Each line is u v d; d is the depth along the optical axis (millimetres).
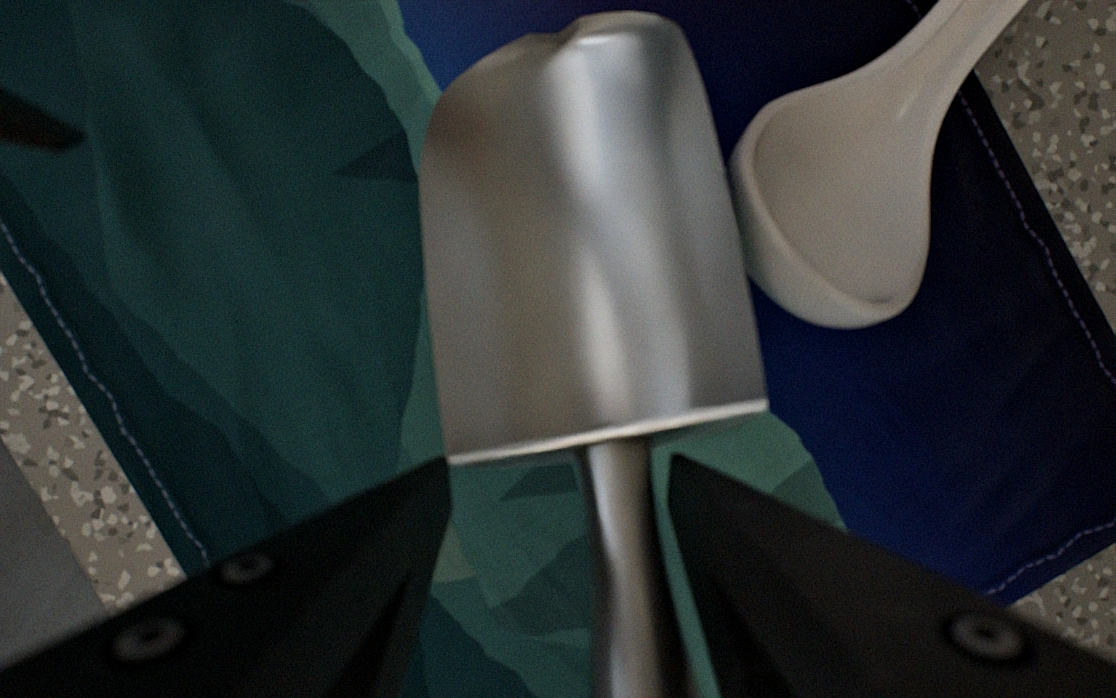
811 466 151
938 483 152
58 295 143
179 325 144
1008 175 152
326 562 59
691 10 148
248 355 145
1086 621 155
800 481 151
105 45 143
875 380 151
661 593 80
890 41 150
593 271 111
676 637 78
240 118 144
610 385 105
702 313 97
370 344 146
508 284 109
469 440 93
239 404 145
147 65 143
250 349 145
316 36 144
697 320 98
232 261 144
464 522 148
